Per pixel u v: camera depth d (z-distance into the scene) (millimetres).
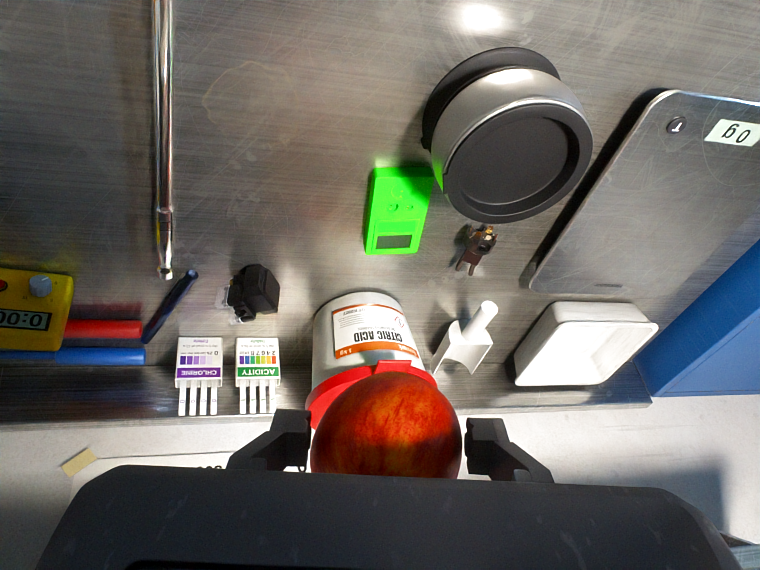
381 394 227
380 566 153
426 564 155
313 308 690
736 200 613
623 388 894
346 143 506
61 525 162
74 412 667
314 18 414
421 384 237
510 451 211
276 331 716
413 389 231
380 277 663
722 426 923
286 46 427
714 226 644
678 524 170
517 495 179
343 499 175
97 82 426
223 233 569
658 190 581
